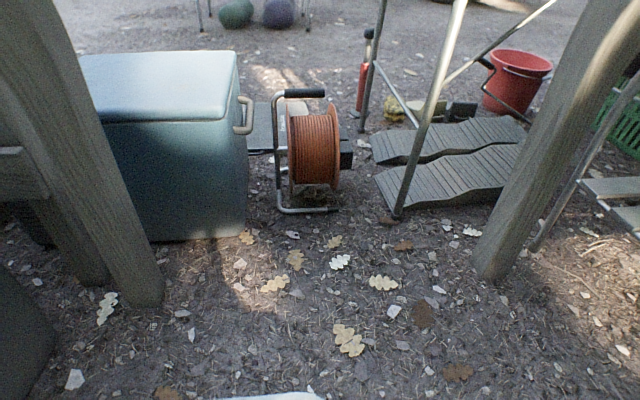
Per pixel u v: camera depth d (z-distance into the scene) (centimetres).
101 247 66.2
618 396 68.6
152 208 86.4
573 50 56.3
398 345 75.2
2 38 41.8
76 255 76.5
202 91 76.7
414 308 82.0
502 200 78.9
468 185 109.0
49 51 43.6
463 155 122.9
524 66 166.1
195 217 90.0
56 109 47.9
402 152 127.9
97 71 84.7
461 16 69.1
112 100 72.2
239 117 99.1
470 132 134.0
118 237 65.0
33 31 41.5
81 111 51.0
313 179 101.2
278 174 108.8
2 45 42.2
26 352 63.5
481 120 136.9
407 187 97.3
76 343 72.1
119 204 62.8
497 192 111.0
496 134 129.2
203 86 78.8
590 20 53.0
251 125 88.3
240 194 92.1
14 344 61.0
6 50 42.5
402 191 98.4
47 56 43.4
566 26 323.7
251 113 93.0
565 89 58.7
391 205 109.1
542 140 65.3
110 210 60.7
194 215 89.5
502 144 125.9
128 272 71.6
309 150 94.8
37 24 41.9
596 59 52.8
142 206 85.6
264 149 131.2
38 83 45.3
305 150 94.7
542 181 68.9
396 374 70.4
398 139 135.4
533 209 74.1
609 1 50.5
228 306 81.0
